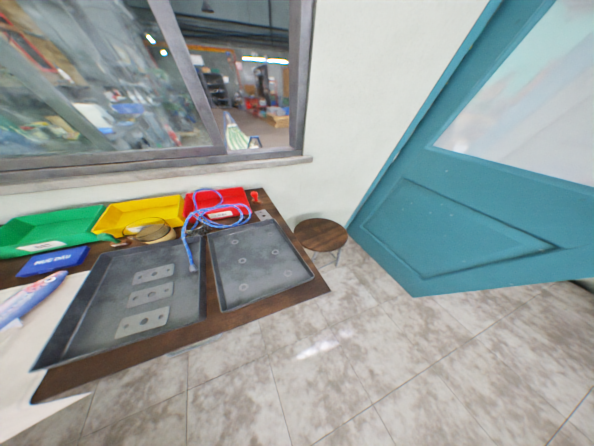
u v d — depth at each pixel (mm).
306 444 609
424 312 989
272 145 3753
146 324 270
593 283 1101
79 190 444
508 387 745
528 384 756
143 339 253
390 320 949
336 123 527
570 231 433
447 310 1003
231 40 7723
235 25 7446
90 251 388
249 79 9174
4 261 360
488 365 804
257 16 7444
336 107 482
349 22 337
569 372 793
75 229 439
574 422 671
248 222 489
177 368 761
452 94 537
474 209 602
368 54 395
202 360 786
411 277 998
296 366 780
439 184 670
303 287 334
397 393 720
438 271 827
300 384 733
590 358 838
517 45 408
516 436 638
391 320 949
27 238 409
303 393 711
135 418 644
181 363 775
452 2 364
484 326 939
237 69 7896
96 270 326
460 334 904
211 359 790
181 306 295
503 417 675
